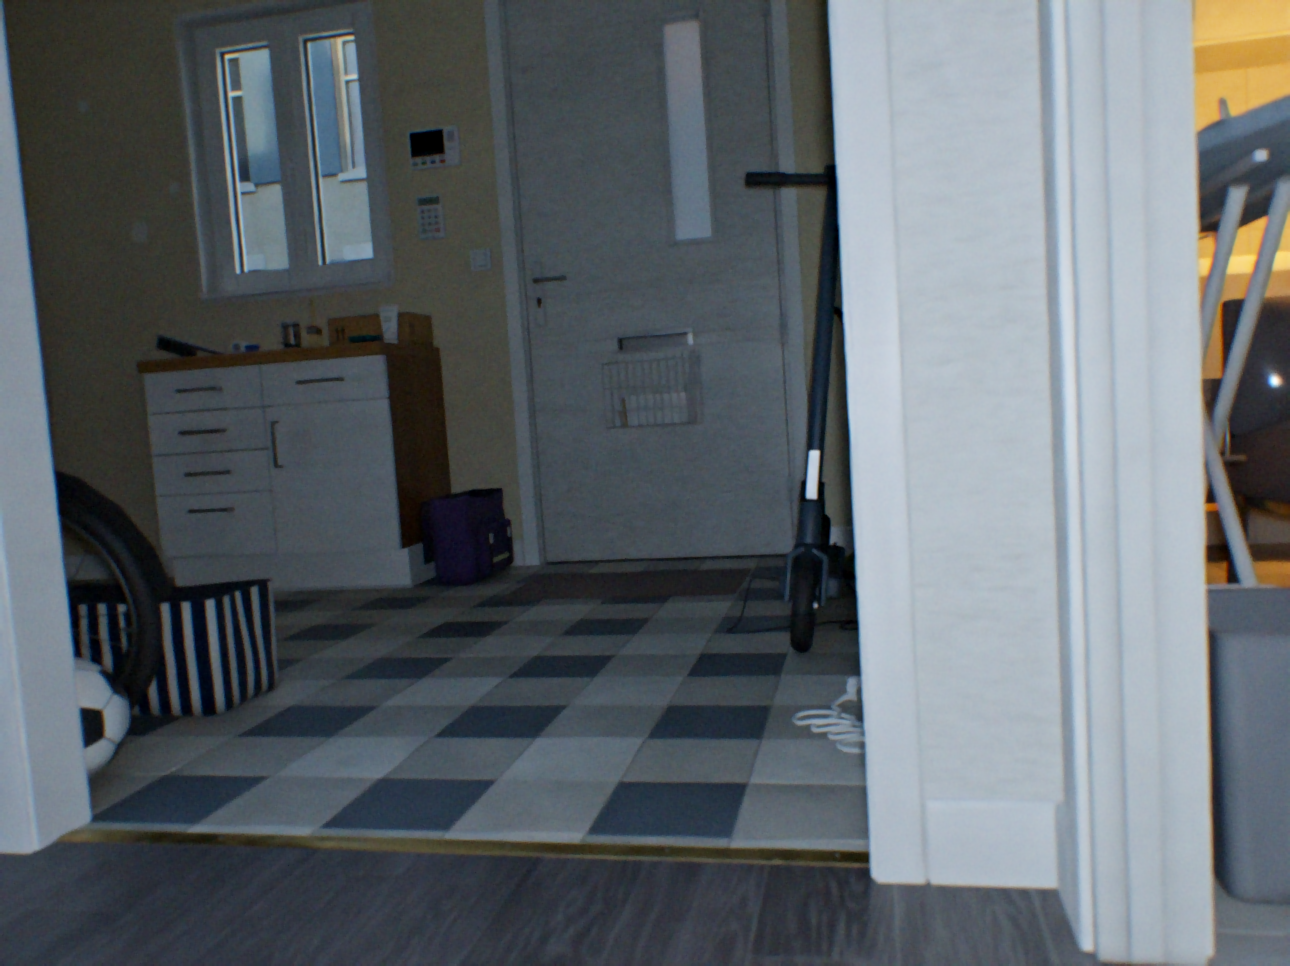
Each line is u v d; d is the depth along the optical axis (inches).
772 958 42.27
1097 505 38.99
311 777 67.60
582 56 146.54
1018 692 46.60
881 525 46.71
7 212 58.40
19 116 165.81
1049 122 39.69
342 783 66.10
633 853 52.78
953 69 44.77
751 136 142.73
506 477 154.63
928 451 46.44
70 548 171.54
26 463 58.89
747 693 80.32
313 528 140.72
